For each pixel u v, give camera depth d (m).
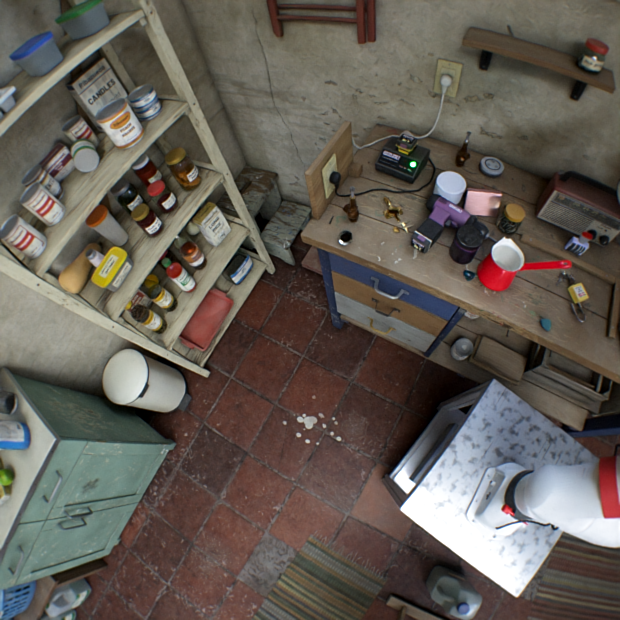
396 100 0.986
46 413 0.944
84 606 1.300
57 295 0.778
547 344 0.729
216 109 1.408
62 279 0.996
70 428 0.974
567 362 1.266
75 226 0.750
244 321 1.852
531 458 0.771
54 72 0.522
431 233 0.828
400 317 1.146
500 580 0.656
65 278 0.996
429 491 0.794
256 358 1.754
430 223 0.840
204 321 1.743
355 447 1.495
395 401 1.548
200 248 1.520
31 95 0.501
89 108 0.813
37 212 0.705
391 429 1.499
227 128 1.536
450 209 0.844
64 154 0.811
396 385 1.577
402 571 1.224
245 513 1.442
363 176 1.007
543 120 0.754
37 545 0.863
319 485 1.448
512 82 0.716
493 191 0.830
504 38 0.598
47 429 0.837
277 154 1.591
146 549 1.418
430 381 1.555
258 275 1.805
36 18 0.594
